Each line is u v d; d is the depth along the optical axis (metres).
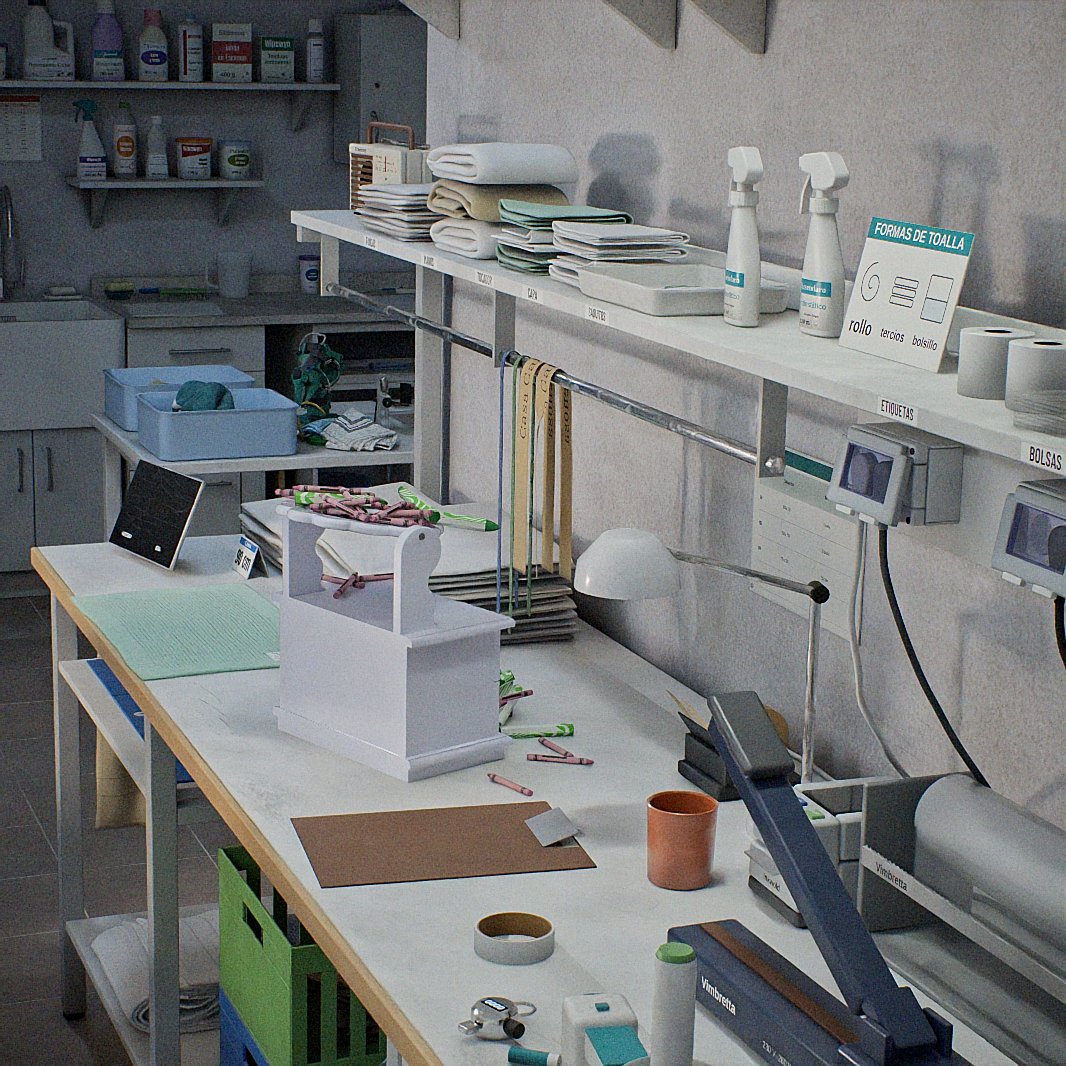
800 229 2.977
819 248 2.599
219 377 6.154
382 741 2.925
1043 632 2.517
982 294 2.588
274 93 7.812
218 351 7.290
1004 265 2.543
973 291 2.605
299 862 2.617
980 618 2.634
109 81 7.393
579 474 3.728
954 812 2.333
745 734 2.179
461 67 4.125
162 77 7.493
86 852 5.128
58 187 7.611
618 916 2.480
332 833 2.703
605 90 3.533
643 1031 2.199
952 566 2.683
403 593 2.853
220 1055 3.457
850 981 2.002
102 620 3.613
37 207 7.600
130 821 4.349
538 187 3.410
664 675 3.397
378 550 3.585
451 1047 2.156
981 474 2.248
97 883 4.947
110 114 7.623
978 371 2.203
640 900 2.526
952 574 2.684
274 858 2.627
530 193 3.385
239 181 7.590
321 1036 3.071
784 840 2.108
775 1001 2.134
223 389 5.616
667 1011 1.826
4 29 7.438
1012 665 2.578
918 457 2.255
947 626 2.702
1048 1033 2.196
